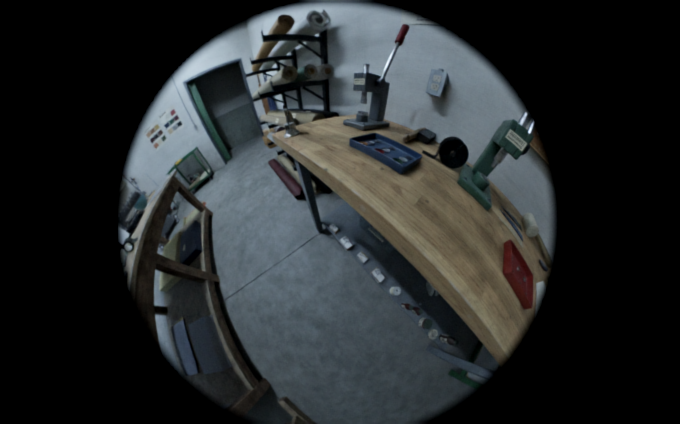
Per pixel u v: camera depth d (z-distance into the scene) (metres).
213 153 1.769
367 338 0.656
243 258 0.992
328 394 0.374
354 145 0.276
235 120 2.305
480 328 0.071
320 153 0.270
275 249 1.057
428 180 0.220
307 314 0.766
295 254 1.036
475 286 0.099
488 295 0.085
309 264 0.989
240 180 1.700
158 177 0.888
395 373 0.453
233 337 0.566
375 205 0.180
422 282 0.721
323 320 0.744
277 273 0.937
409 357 0.518
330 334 0.683
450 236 0.147
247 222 1.224
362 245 0.903
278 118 0.794
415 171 0.236
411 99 0.367
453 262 0.125
